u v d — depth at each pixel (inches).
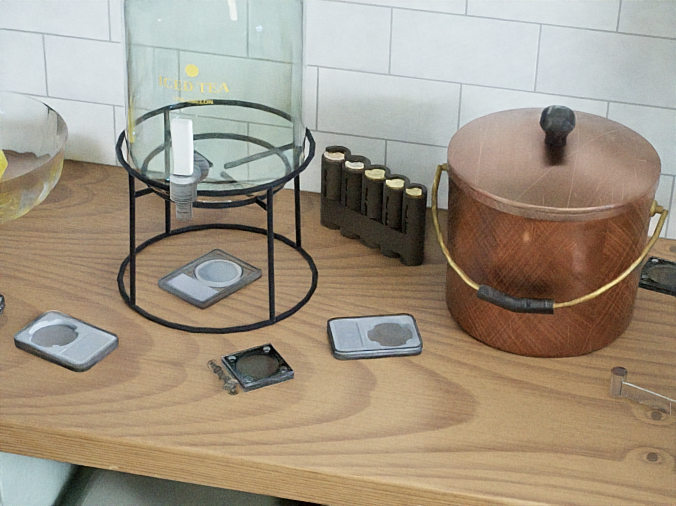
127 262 67.72
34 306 65.15
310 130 71.65
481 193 60.31
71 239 69.40
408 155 71.26
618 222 60.31
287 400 60.49
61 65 72.61
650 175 61.34
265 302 65.83
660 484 57.08
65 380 61.14
